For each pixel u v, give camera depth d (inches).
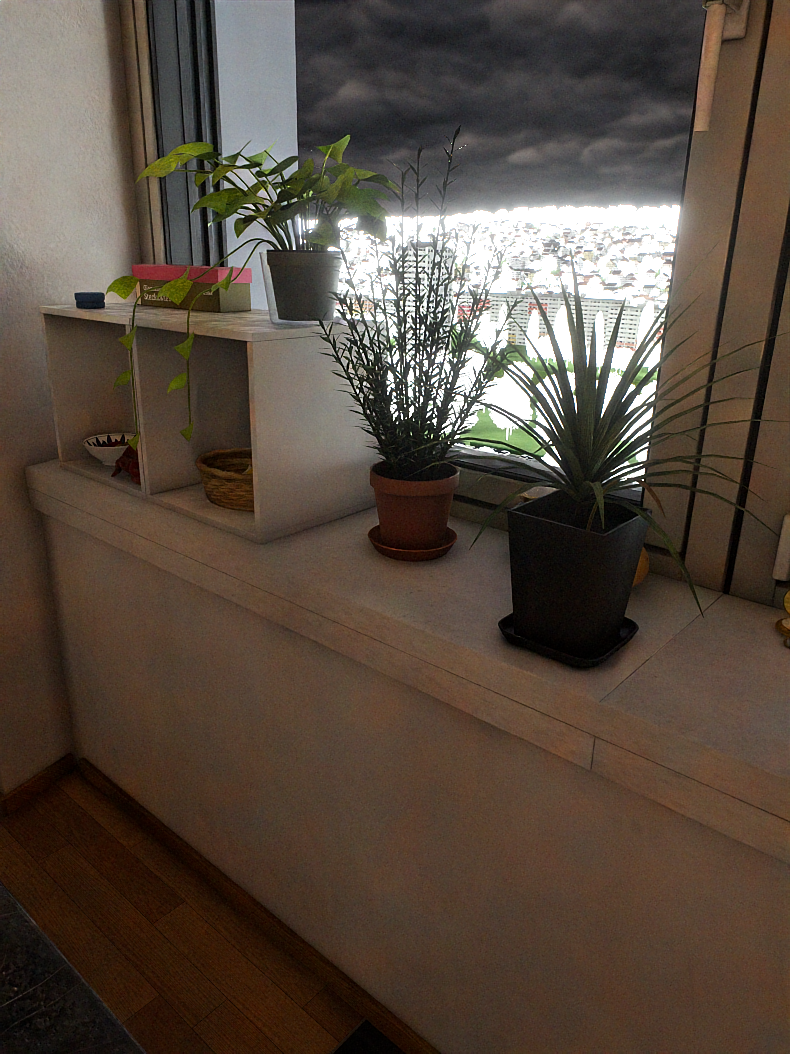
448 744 35.88
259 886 51.17
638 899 30.83
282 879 48.96
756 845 26.04
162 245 62.08
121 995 46.82
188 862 56.37
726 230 34.29
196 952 49.76
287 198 40.08
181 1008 46.09
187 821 55.89
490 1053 39.42
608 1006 33.29
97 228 59.89
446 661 33.55
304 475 44.69
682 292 36.19
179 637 50.09
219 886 54.00
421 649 34.40
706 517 38.02
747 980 28.44
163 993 46.99
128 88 59.78
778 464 35.21
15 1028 7.82
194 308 52.23
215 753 50.70
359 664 38.73
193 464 52.06
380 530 42.50
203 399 51.43
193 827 55.49
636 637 33.70
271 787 47.12
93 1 56.18
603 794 30.70
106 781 63.05
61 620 62.05
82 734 65.00
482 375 41.17
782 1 30.85
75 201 57.72
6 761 60.86
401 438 39.11
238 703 47.27
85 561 56.51
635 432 30.58
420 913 40.41
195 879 55.49
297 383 42.61
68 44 54.99
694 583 39.26
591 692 29.41
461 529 46.37
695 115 31.99
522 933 35.71
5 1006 8.04
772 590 36.77
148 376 47.96
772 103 31.93
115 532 50.69
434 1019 41.89
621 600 32.50
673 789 27.63
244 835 50.82
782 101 31.68
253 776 48.21
